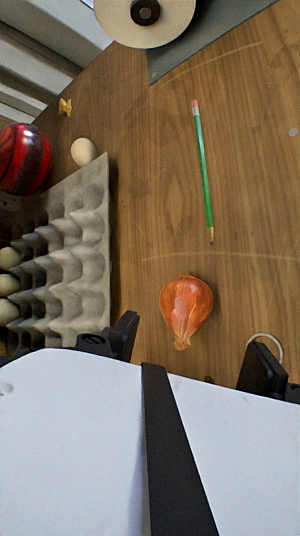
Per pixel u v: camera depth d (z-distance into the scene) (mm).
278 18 261
